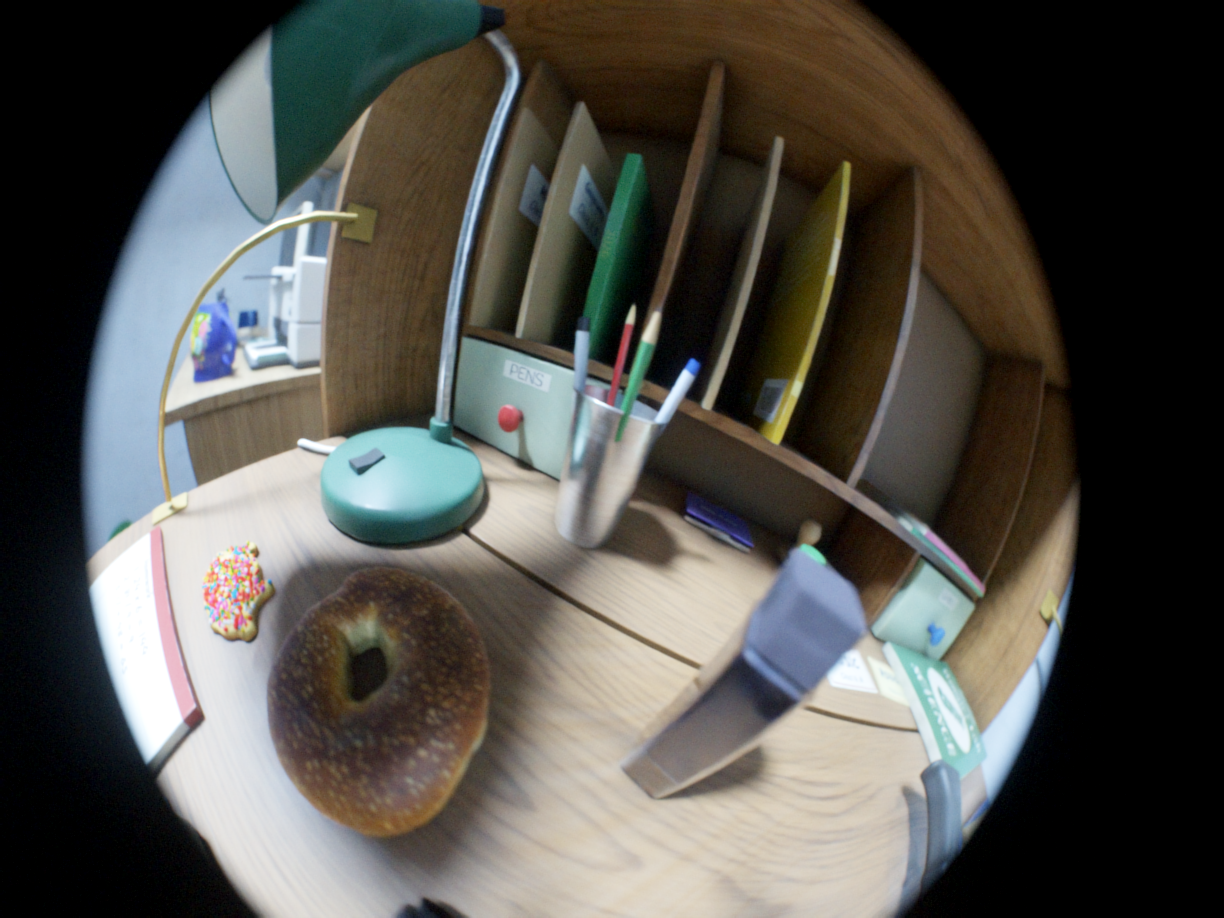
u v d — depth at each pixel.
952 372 0.166
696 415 0.228
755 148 0.198
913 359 0.205
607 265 0.220
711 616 0.182
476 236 0.289
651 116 0.221
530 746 0.088
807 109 0.098
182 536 0.056
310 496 0.147
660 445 0.403
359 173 0.127
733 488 0.377
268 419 0.288
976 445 0.146
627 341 0.204
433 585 0.114
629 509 0.287
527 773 0.078
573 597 0.166
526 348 0.271
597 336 0.258
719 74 0.109
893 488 0.265
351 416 0.234
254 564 0.083
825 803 0.063
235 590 0.066
